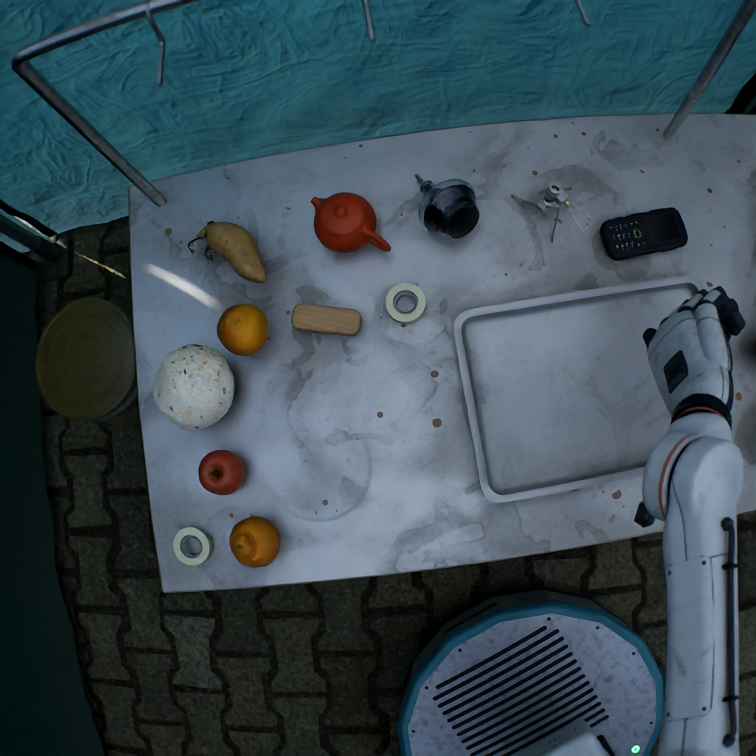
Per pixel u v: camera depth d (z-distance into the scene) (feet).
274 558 3.005
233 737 5.561
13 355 5.493
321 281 3.233
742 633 5.324
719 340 2.174
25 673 4.606
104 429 5.957
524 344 3.123
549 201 3.042
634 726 4.513
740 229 3.113
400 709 4.953
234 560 3.122
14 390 5.447
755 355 3.043
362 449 3.136
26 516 5.310
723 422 1.976
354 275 3.225
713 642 1.571
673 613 1.710
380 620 5.597
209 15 3.402
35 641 4.932
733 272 3.094
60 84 3.647
